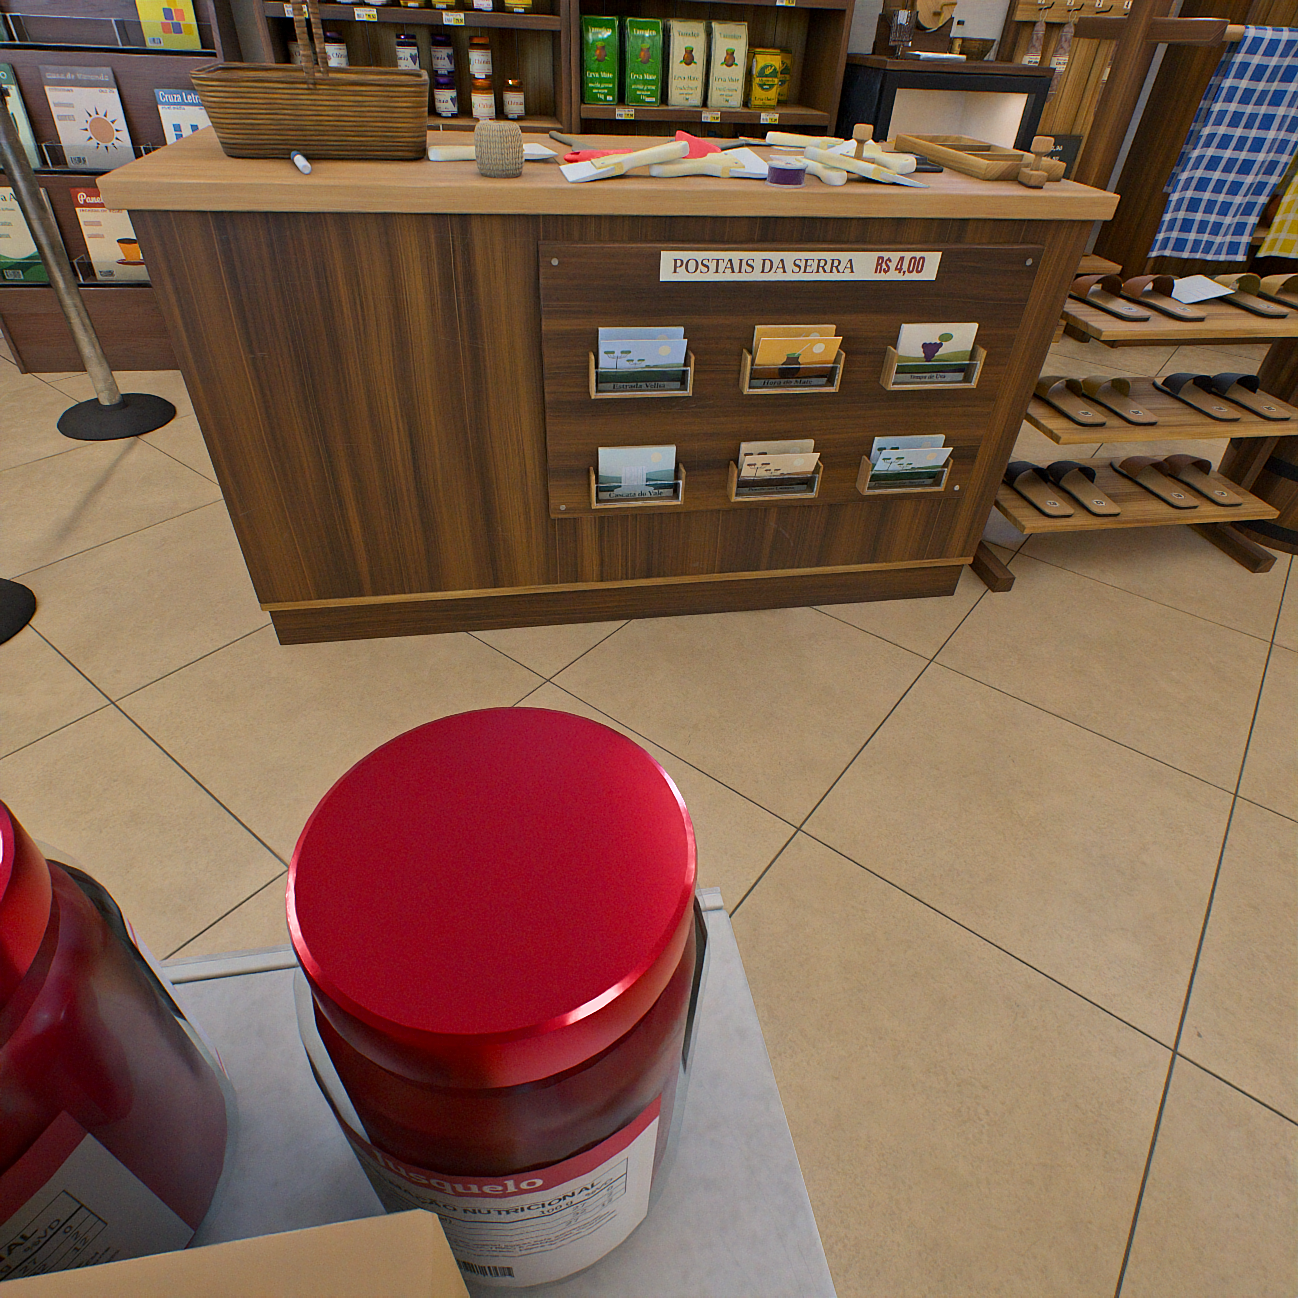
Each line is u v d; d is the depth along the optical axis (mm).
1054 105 3196
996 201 1341
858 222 1342
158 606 1779
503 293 1314
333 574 1591
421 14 2395
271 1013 214
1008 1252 905
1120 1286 887
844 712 1600
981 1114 1019
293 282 1249
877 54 2830
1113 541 2186
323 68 1413
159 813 1335
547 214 1236
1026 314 1501
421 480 1497
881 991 1143
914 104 3039
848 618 1852
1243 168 1426
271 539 1519
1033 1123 1013
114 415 2459
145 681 1586
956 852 1341
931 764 1498
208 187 1136
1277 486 2111
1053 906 1266
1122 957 1201
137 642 1678
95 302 2693
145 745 1452
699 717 1572
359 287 1270
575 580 1704
